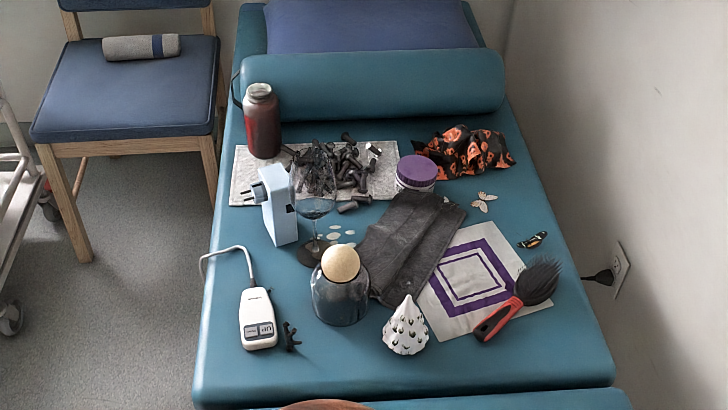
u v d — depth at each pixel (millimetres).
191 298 1865
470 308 1136
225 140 1464
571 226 1699
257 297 1118
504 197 1343
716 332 1089
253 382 1024
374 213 1301
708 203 1097
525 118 2037
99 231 2045
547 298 1149
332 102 1428
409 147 1454
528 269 1134
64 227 2054
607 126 1466
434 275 1187
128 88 1755
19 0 1979
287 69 1411
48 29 2049
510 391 1058
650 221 1292
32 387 1652
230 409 1028
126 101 1708
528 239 1259
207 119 1689
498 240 1253
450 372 1045
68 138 1643
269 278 1175
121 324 1796
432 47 1589
